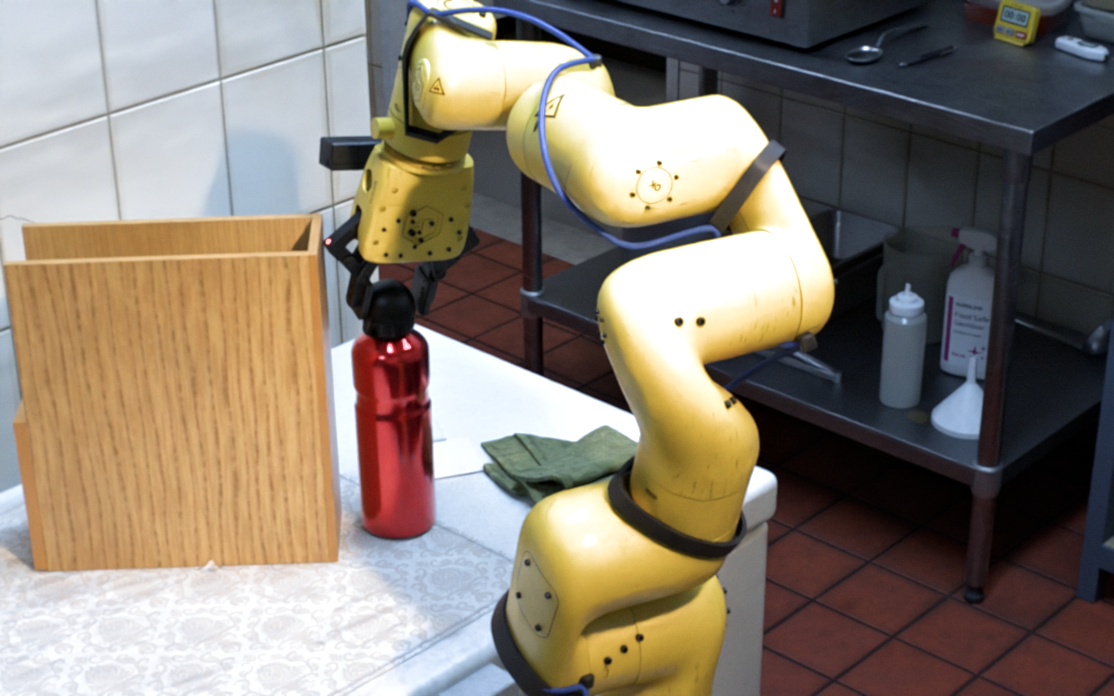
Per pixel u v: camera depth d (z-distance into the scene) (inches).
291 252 68.71
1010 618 128.93
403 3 187.42
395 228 69.45
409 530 75.34
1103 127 138.31
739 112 56.45
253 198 92.17
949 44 128.38
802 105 156.29
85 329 69.35
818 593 131.97
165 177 87.98
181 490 72.43
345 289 98.39
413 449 73.93
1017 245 118.92
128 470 71.95
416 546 75.15
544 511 56.80
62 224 71.23
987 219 147.77
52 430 71.05
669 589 57.47
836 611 130.11
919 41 128.98
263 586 72.77
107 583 73.00
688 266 53.69
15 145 81.75
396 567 73.85
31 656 68.77
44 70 81.59
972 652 125.59
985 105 117.80
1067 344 141.86
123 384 70.38
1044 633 127.34
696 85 163.21
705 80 158.39
